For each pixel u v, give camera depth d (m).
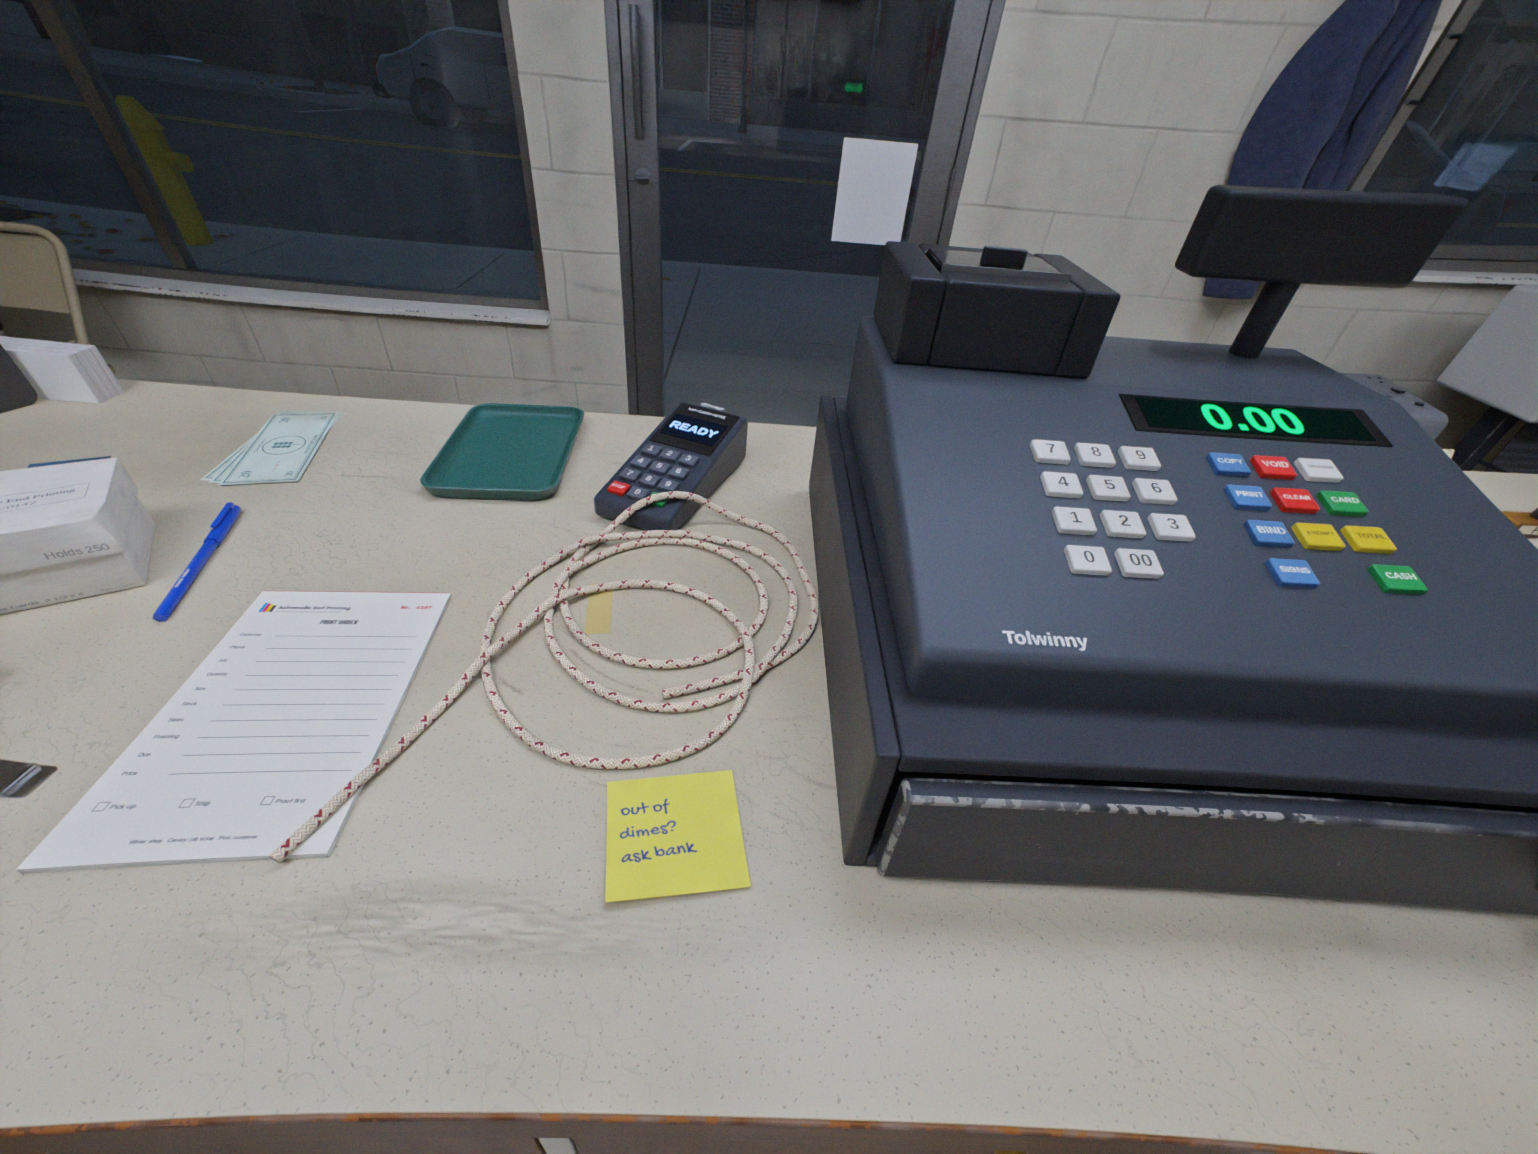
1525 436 1.902
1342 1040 0.319
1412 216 0.455
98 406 0.710
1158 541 0.365
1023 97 1.691
